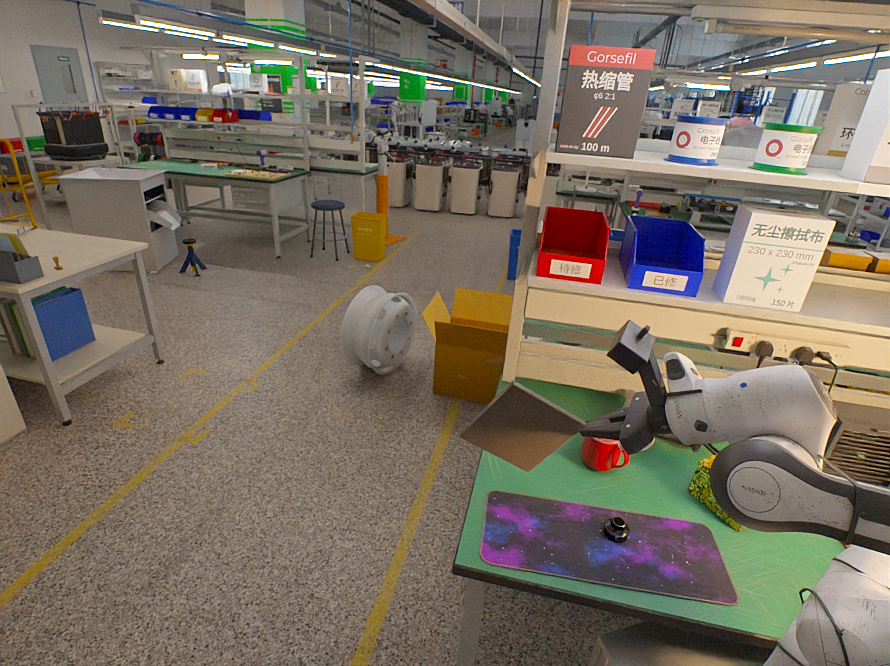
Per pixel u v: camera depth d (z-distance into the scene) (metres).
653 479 1.173
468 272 4.824
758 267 1.012
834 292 1.169
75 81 9.123
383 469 2.256
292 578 1.724
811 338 1.260
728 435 0.624
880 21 1.214
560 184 4.677
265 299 3.943
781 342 1.254
